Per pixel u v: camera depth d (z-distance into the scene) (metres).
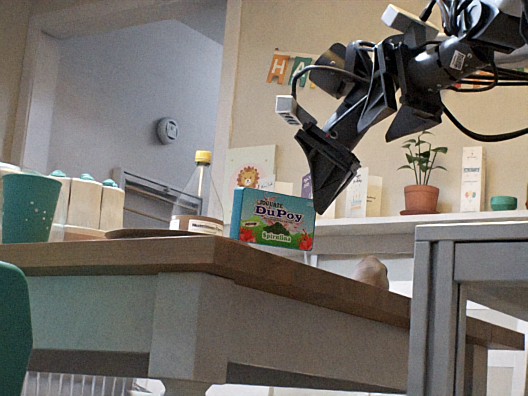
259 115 3.512
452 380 0.953
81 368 2.266
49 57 4.295
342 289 1.298
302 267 1.224
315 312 1.375
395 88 1.578
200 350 1.135
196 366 1.128
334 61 1.558
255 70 3.564
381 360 1.518
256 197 1.479
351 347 1.448
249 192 1.470
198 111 5.219
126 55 4.795
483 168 2.922
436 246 0.985
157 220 4.917
